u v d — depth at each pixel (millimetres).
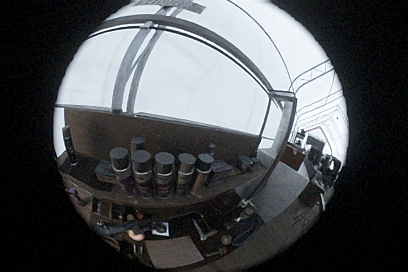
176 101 720
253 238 500
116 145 290
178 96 712
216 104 896
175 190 284
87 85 231
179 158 258
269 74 1150
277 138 1035
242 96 1013
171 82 642
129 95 478
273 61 1070
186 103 764
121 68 233
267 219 451
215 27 514
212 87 809
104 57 229
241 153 718
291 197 360
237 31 606
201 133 468
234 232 394
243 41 707
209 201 810
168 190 257
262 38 703
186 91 724
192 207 687
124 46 296
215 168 386
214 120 954
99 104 391
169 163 221
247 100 1078
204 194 337
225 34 594
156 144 383
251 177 527
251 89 1048
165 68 572
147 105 624
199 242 293
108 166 208
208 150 442
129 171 190
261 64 982
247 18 400
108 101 438
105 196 119
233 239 310
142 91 565
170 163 224
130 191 191
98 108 334
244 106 1086
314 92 1348
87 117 166
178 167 257
